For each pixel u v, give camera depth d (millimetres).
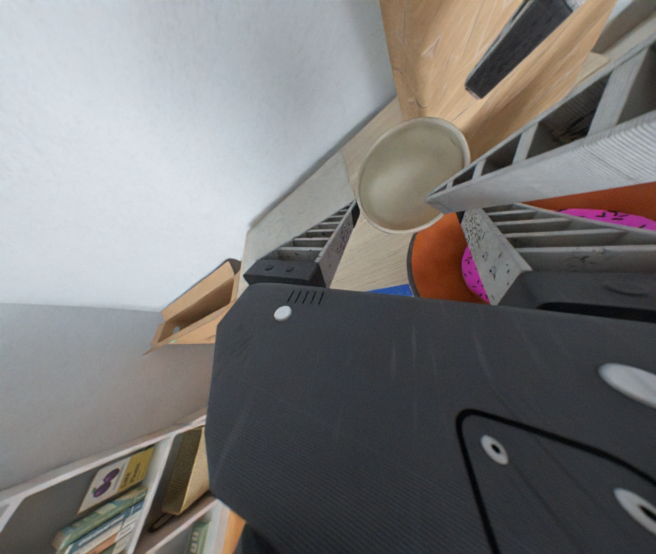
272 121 491
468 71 189
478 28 171
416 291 186
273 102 461
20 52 413
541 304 50
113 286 1107
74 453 1125
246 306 64
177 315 1350
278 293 66
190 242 850
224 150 537
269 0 362
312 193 514
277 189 660
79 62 415
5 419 1050
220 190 641
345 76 440
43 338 1162
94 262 911
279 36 389
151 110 463
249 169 589
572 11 81
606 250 59
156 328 1476
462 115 217
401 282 282
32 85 443
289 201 585
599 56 240
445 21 161
